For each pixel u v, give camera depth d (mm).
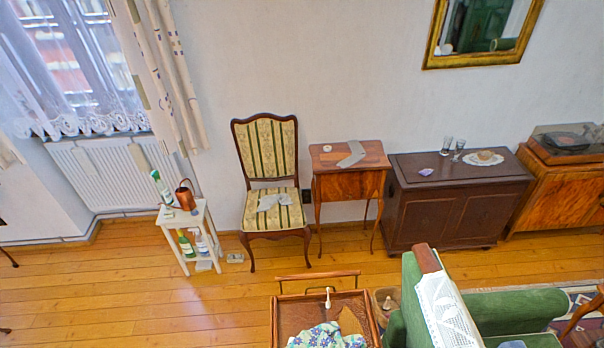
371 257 2520
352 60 1817
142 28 1514
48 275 2512
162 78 1723
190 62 1768
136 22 1475
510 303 1397
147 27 1565
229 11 1613
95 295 2370
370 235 2679
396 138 2194
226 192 2425
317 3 1614
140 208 2802
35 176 2214
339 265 2478
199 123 1923
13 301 2358
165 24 1555
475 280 2339
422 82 1934
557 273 2356
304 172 2343
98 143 2233
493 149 2211
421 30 1733
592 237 2579
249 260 2543
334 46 1759
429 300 1030
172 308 2271
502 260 2455
